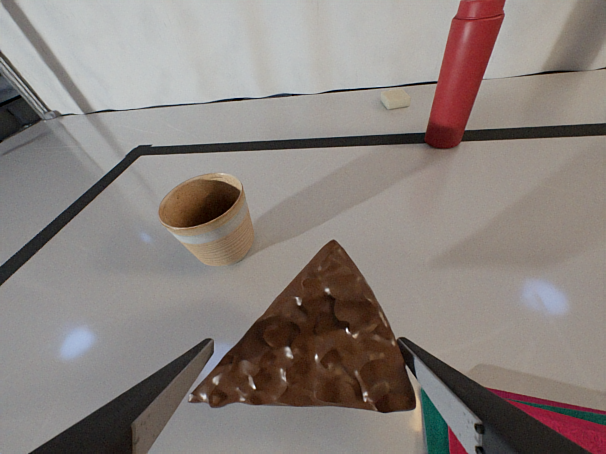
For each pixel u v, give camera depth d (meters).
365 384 0.110
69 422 0.202
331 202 0.338
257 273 0.276
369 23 0.509
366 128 0.463
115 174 0.476
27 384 0.227
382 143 0.420
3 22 0.616
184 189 0.267
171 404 0.093
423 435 0.167
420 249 0.267
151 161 0.492
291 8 0.510
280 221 0.326
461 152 0.373
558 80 0.487
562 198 0.288
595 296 0.212
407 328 0.215
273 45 0.576
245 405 0.193
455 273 0.243
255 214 0.343
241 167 0.431
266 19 0.542
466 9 0.277
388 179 0.354
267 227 0.322
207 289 0.270
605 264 0.229
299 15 0.514
